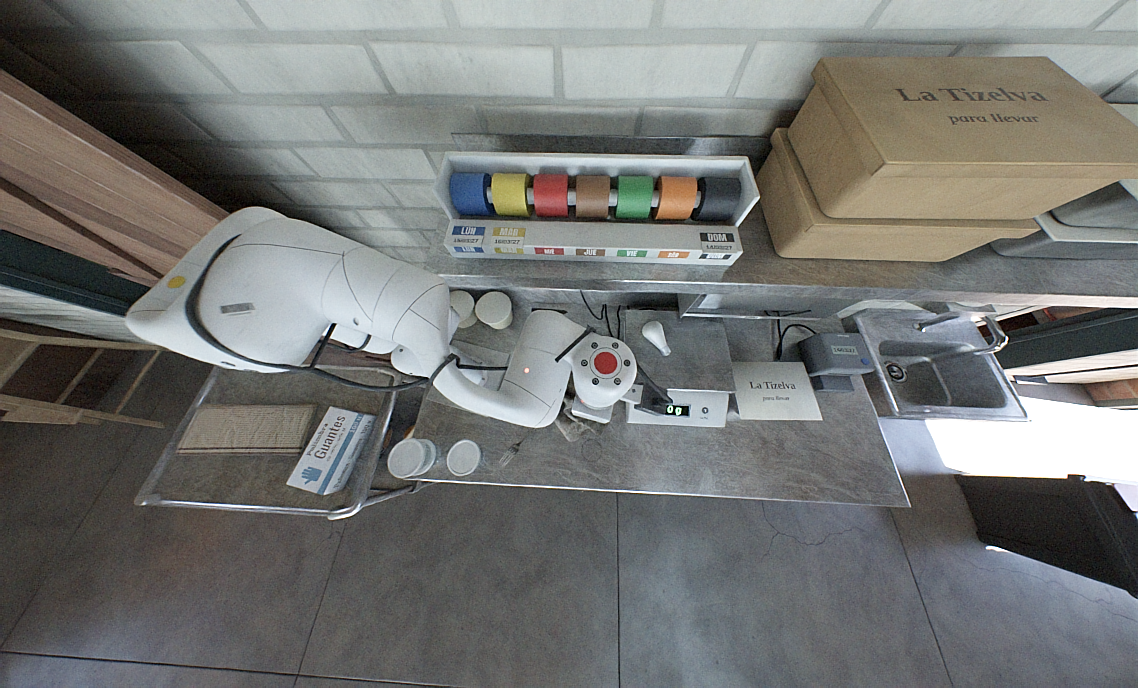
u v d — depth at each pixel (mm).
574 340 298
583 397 334
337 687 1192
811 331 858
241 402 878
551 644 1238
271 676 1209
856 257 351
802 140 322
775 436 751
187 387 1740
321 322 244
